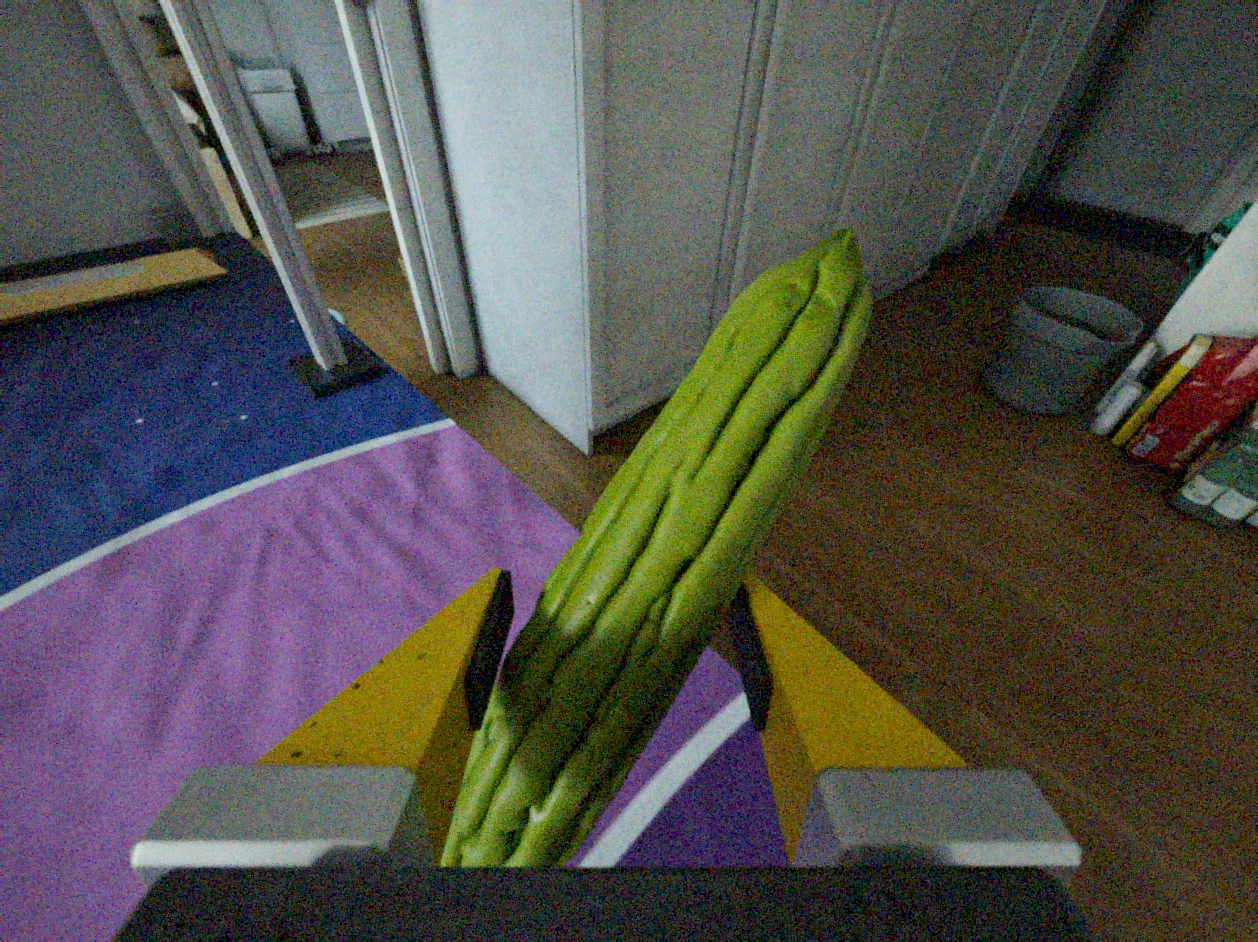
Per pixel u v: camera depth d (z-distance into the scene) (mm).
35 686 259
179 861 59
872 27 1299
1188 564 1238
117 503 349
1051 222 3134
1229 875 794
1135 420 1510
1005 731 939
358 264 2343
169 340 502
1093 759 909
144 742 242
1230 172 2874
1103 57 3051
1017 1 1736
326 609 296
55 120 581
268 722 251
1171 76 2940
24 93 557
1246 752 927
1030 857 62
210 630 284
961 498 1375
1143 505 1380
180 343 499
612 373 1319
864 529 1283
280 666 271
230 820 62
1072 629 1098
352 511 351
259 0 3540
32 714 250
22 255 613
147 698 257
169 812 63
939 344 1987
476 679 94
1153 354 1555
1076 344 1494
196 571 312
